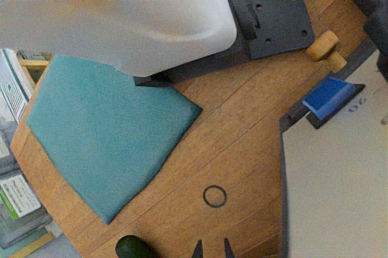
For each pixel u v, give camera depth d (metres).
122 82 0.319
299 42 0.227
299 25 0.224
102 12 0.054
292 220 0.050
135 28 0.069
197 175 0.311
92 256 0.424
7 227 0.926
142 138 0.323
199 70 0.152
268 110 0.267
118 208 0.363
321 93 0.108
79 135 0.365
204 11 0.086
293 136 0.121
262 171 0.281
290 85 0.253
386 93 0.061
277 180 0.277
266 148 0.275
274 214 0.285
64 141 0.379
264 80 0.262
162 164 0.320
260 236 0.297
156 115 0.310
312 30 0.220
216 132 0.292
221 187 0.303
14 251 0.874
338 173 0.051
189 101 0.291
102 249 0.407
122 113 0.328
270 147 0.273
